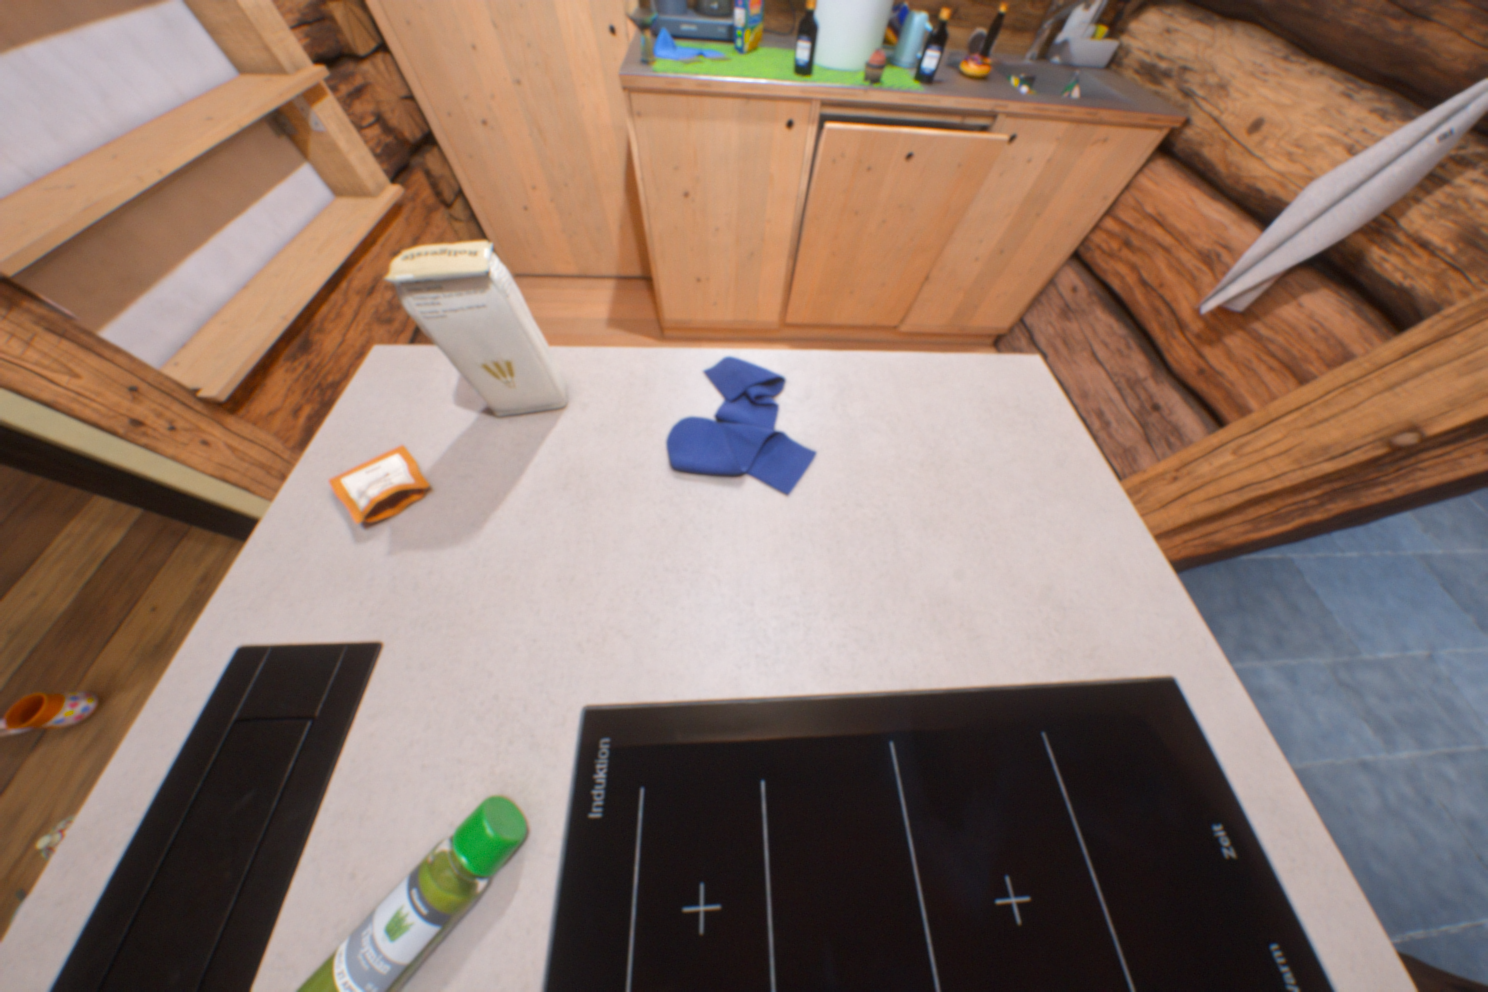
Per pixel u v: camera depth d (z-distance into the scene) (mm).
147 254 821
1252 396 991
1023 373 480
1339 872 247
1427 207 727
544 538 338
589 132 1510
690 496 366
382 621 297
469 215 1750
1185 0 1153
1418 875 953
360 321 1199
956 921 228
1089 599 335
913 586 333
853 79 1074
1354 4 801
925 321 1757
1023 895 235
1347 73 847
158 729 255
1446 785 1059
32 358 608
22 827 872
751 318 1711
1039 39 1275
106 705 1002
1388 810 1023
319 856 228
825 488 379
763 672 293
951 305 1685
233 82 949
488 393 367
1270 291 950
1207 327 1080
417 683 277
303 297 988
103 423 683
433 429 391
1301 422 868
